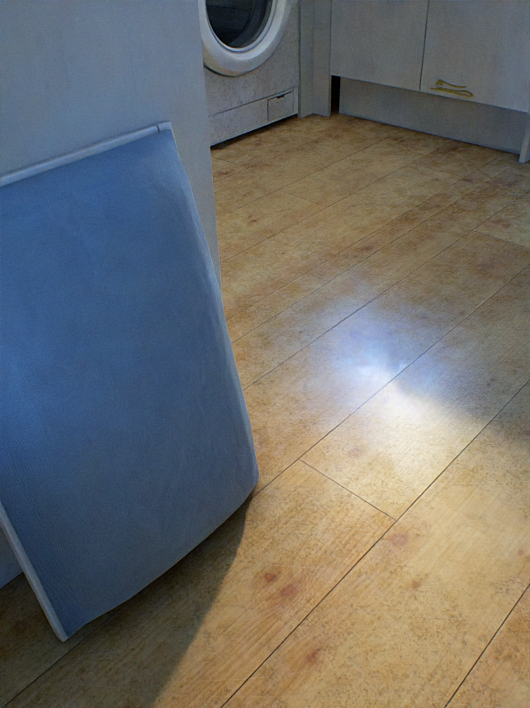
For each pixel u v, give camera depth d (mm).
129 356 711
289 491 1016
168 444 778
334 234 1706
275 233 1722
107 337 688
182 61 776
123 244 684
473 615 840
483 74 2006
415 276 1521
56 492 697
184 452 802
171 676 791
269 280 1530
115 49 707
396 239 1671
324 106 2473
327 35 2322
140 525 779
